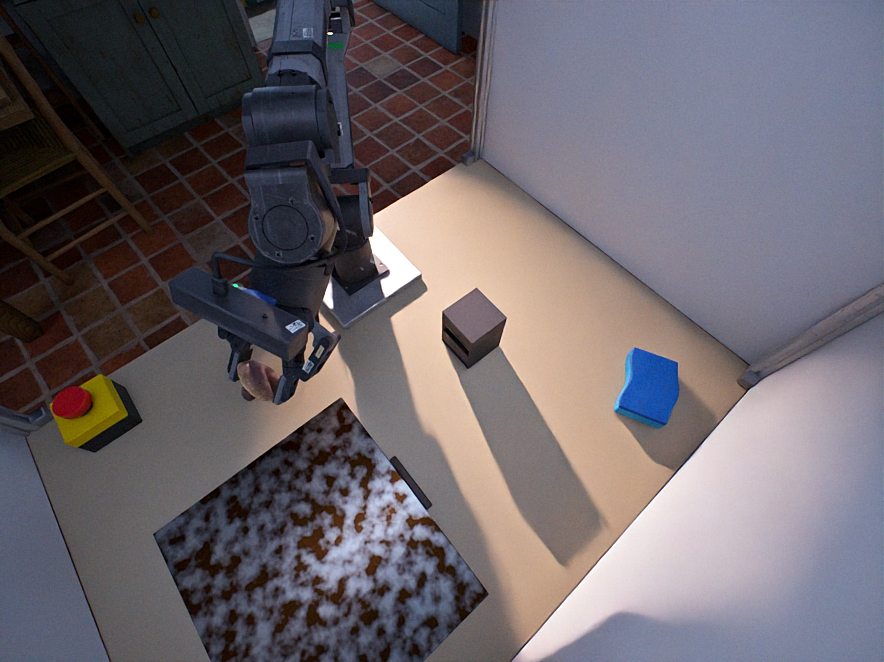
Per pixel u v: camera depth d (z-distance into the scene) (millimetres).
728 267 580
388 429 598
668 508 478
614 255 732
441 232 770
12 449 556
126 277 1780
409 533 533
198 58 1999
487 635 485
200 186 2032
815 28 380
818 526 246
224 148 2161
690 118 507
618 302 698
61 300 1726
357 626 487
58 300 1728
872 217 427
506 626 489
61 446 588
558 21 566
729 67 447
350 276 679
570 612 453
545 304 697
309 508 547
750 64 432
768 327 585
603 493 558
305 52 397
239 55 2107
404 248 752
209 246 1858
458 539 532
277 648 477
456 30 2422
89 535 535
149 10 1760
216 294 373
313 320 438
